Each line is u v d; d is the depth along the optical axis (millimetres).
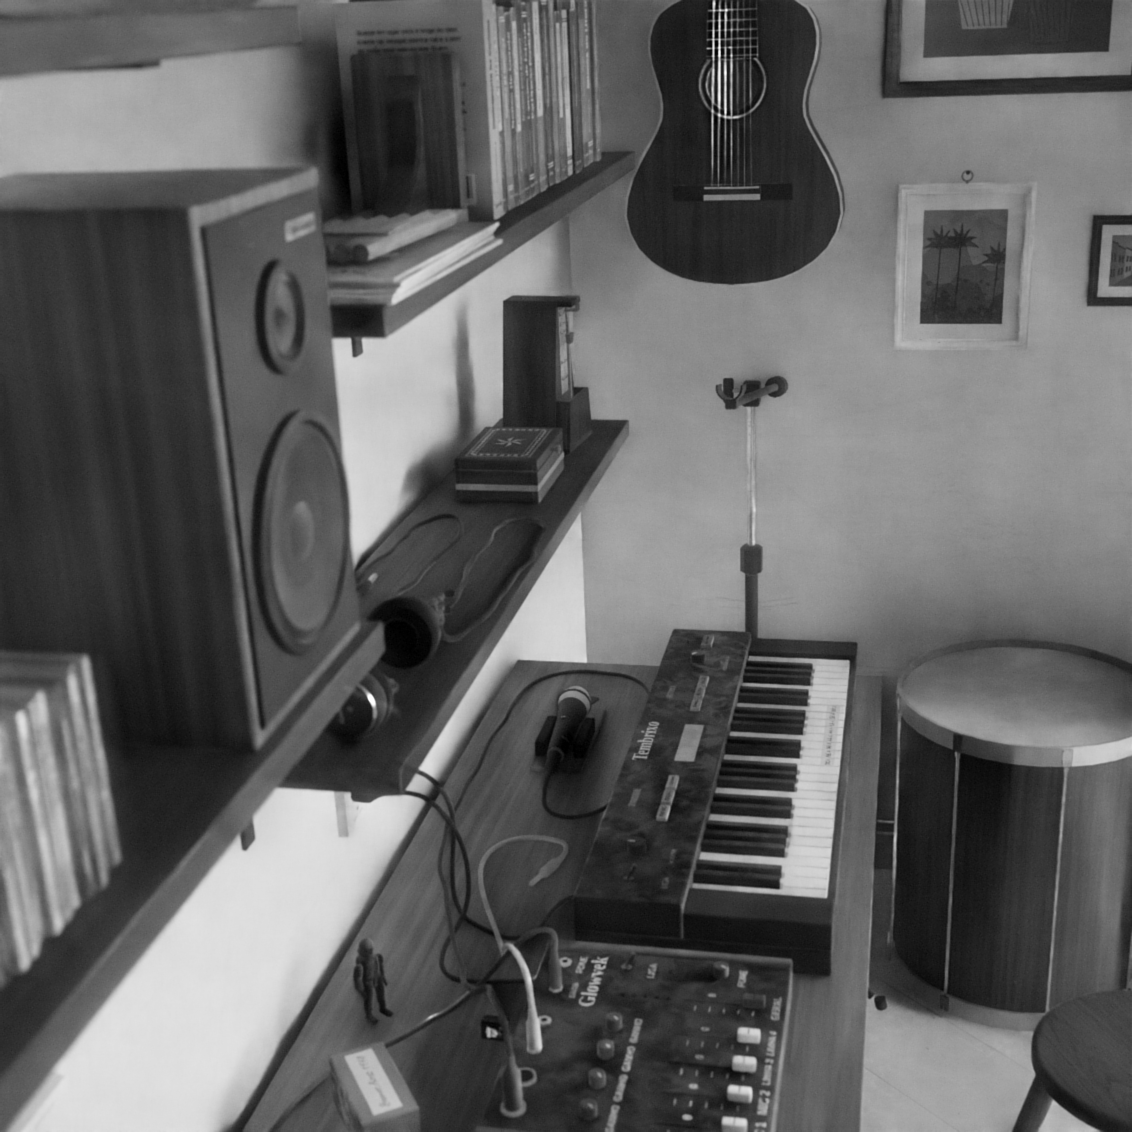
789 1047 1641
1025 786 2637
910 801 2832
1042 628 3074
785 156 2686
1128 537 2977
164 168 1360
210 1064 1517
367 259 1261
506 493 2039
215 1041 1526
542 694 2490
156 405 897
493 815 2130
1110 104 2720
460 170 1599
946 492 3019
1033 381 2912
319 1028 1704
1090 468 2946
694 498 3127
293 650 996
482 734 2365
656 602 3223
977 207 2818
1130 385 2879
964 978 2814
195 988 1478
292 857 1707
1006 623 3086
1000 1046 2754
